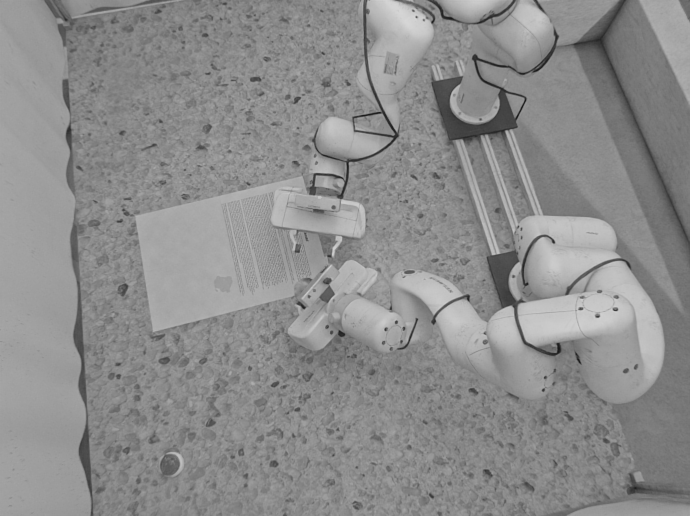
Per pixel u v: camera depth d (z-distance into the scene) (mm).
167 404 1247
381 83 1007
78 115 1499
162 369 1273
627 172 2360
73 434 1184
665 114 2243
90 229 1388
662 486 1077
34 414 1032
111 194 1420
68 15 1586
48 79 1437
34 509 968
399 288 1012
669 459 1979
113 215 1401
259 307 1321
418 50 956
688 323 2142
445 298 954
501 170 1441
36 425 1040
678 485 1046
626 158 2382
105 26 1598
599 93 2492
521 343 783
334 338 1296
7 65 1223
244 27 1596
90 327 1306
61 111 1450
